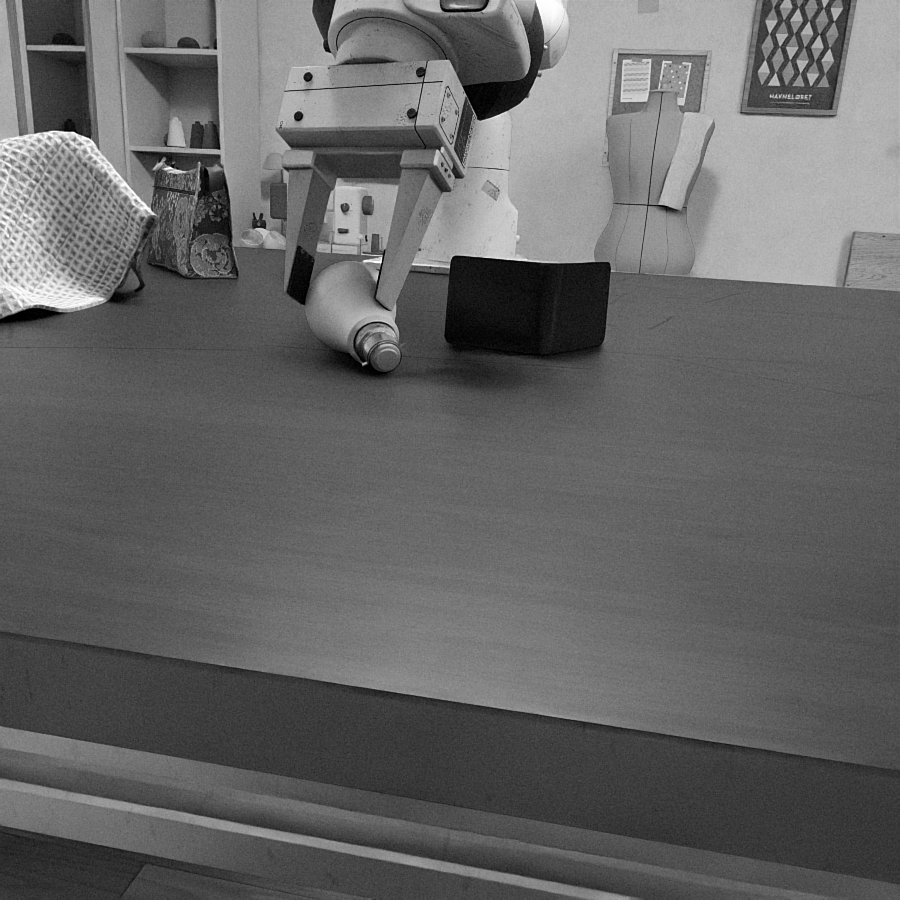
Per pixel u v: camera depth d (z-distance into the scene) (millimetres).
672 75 2980
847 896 173
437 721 168
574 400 434
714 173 3056
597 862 194
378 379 458
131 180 3155
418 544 241
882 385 522
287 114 506
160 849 206
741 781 159
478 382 465
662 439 368
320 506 266
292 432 347
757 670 183
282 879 201
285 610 198
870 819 156
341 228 3010
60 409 362
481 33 489
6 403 367
